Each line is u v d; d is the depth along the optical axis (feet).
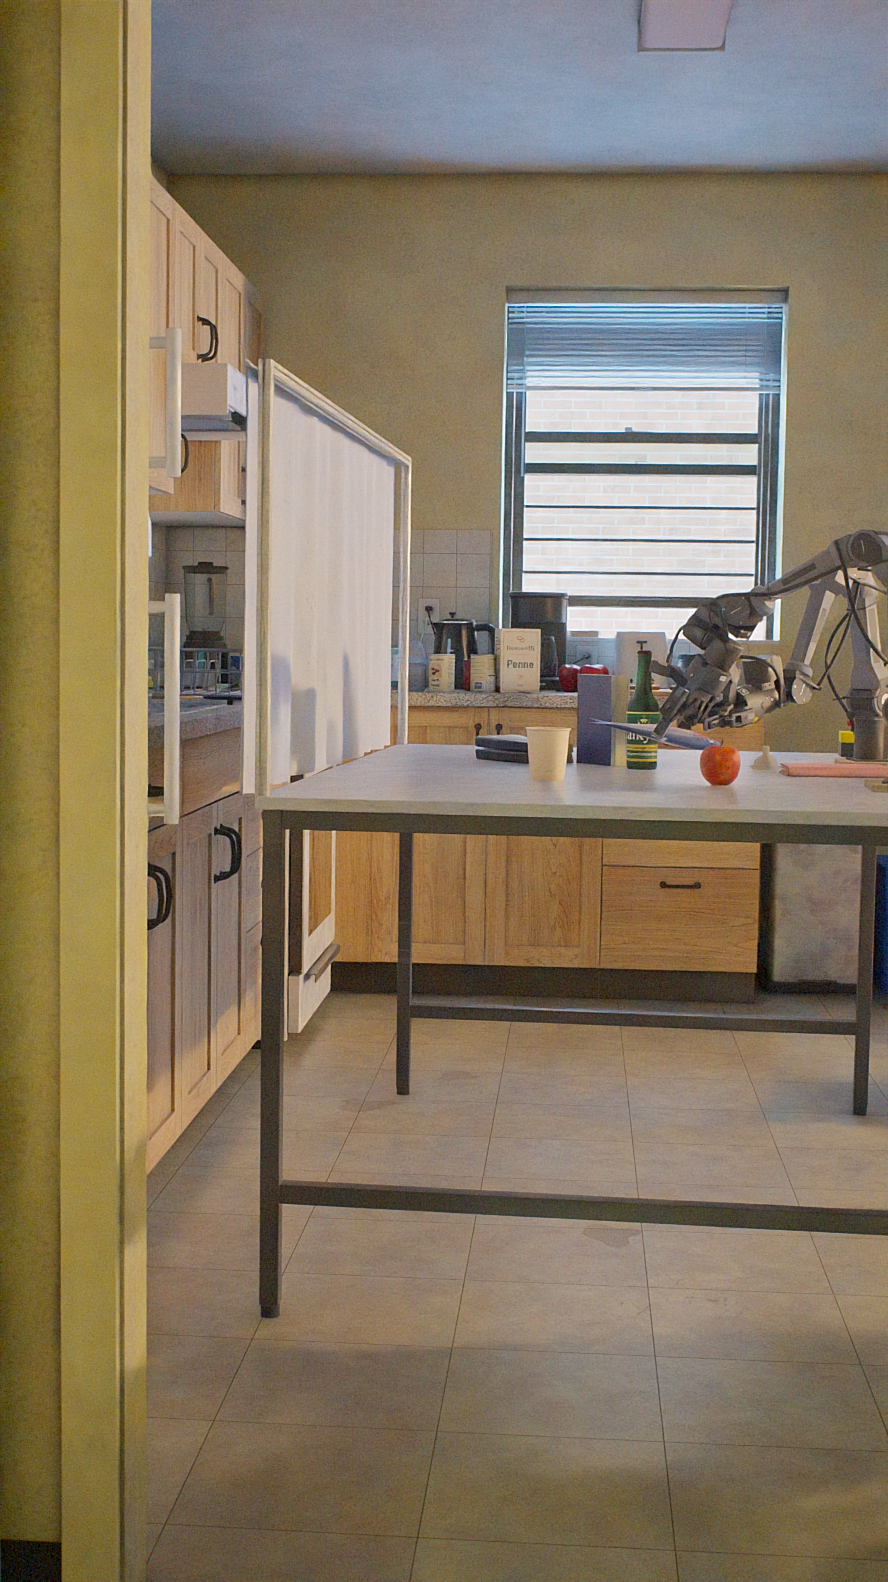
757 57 15.614
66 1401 6.477
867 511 19.663
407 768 11.653
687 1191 12.043
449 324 19.849
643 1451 8.148
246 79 16.463
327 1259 10.618
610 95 16.781
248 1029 14.331
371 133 18.176
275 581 10.165
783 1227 9.306
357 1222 11.302
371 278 19.875
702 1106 14.265
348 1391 8.754
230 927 13.635
